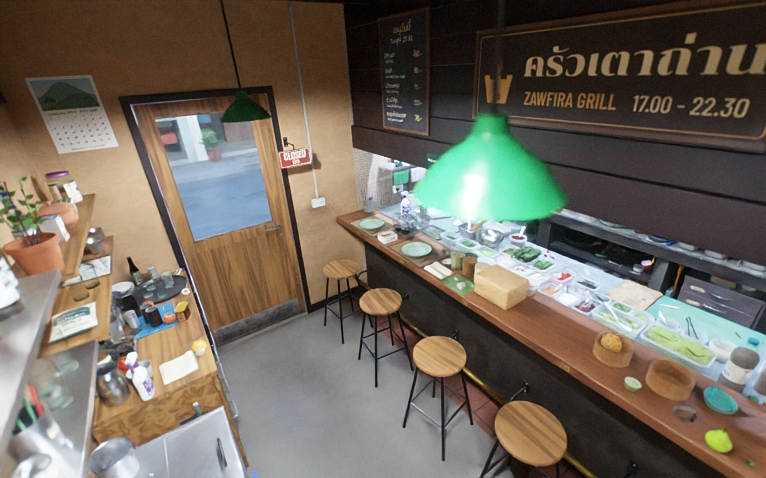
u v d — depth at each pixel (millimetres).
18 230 1230
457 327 2741
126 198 2387
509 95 1767
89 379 1177
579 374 1588
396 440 2325
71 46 1998
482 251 2607
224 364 3014
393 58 2421
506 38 1692
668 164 1319
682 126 1240
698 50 1150
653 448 1693
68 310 1525
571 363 1623
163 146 2446
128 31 2112
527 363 2227
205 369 1776
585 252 3628
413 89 2344
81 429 1008
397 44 2346
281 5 2523
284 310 3462
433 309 2952
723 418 1345
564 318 1905
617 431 1830
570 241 3643
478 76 1887
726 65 1107
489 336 2456
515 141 556
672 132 1268
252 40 2494
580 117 1515
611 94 1393
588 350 1689
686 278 2884
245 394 2720
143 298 2374
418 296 3092
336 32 2806
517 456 1550
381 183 3562
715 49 1117
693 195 1260
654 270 3024
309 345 3170
